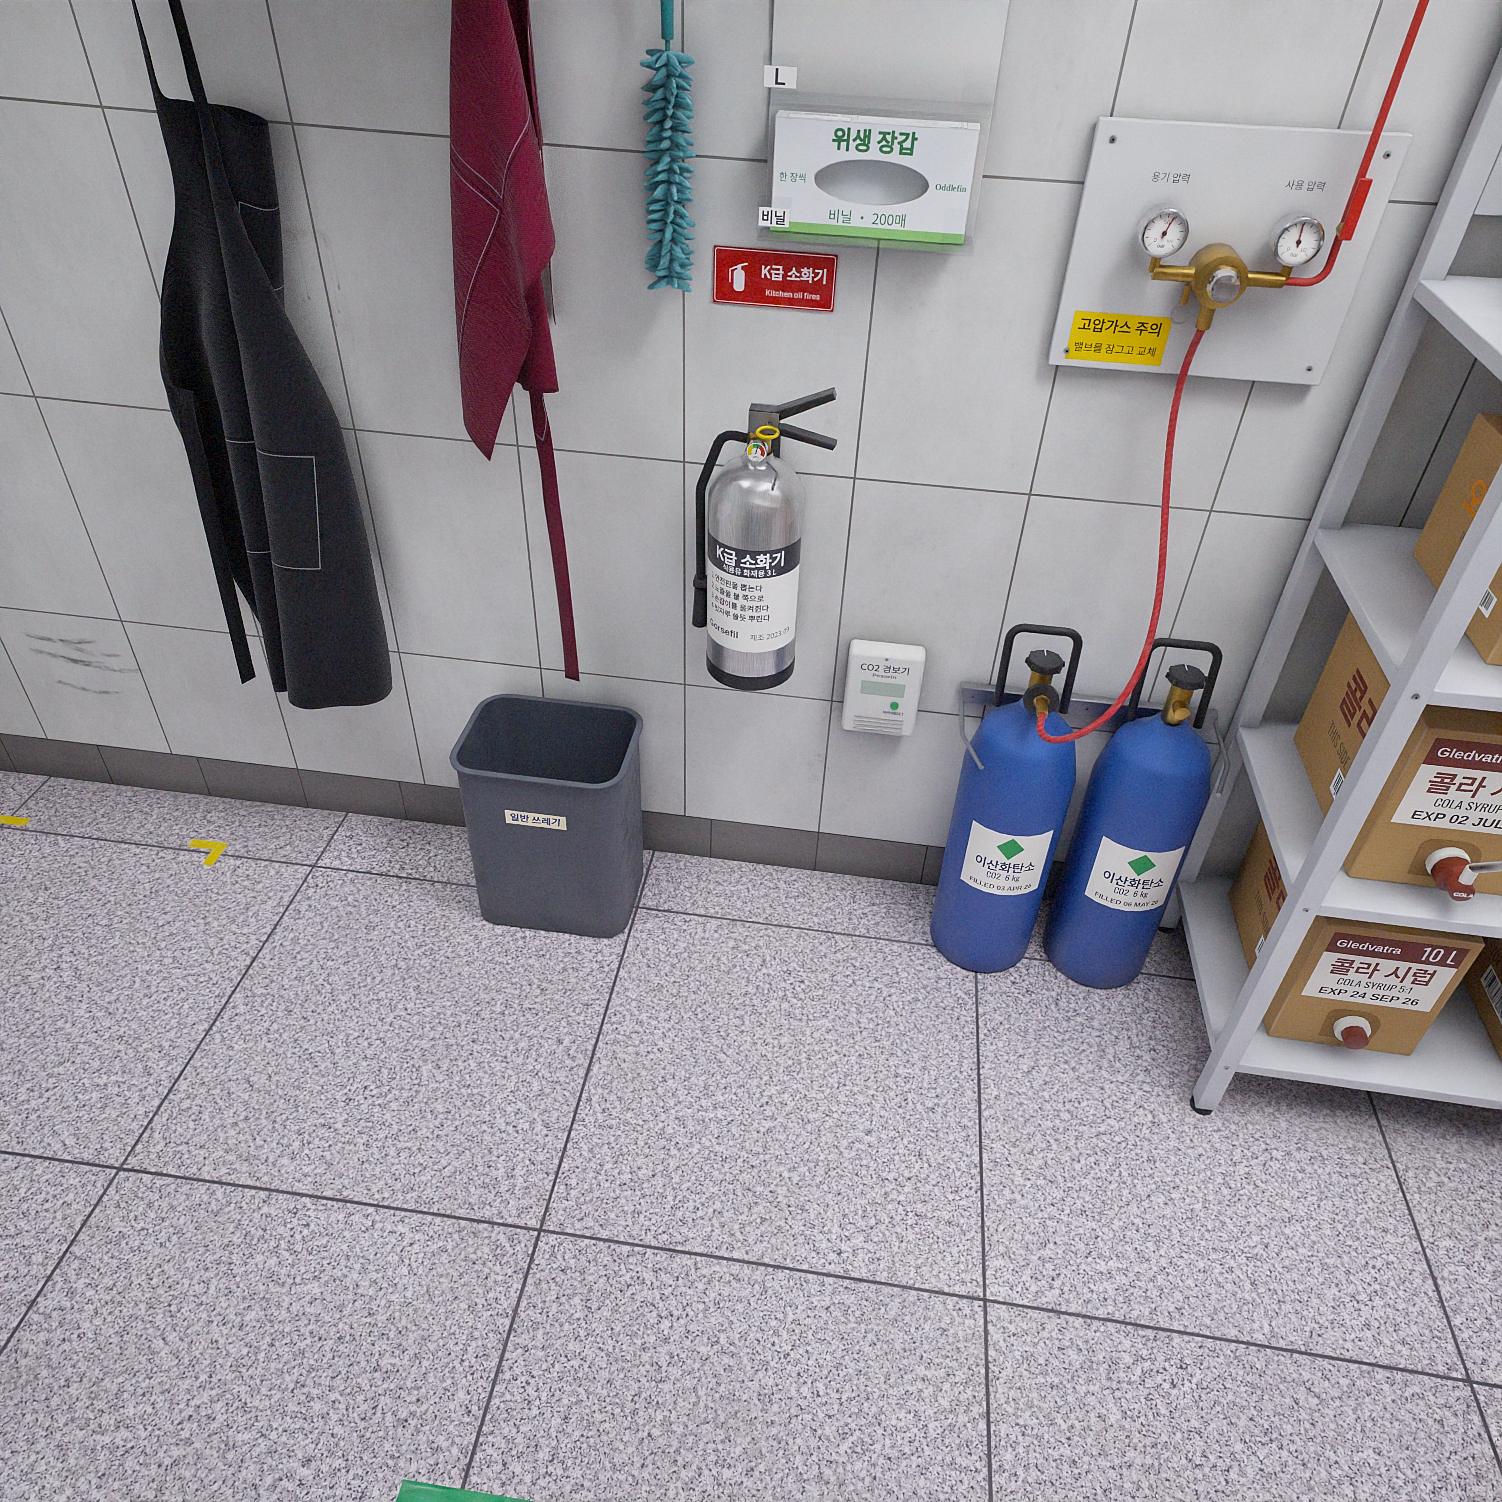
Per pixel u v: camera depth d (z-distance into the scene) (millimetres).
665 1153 1640
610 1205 1575
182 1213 1546
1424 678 1211
